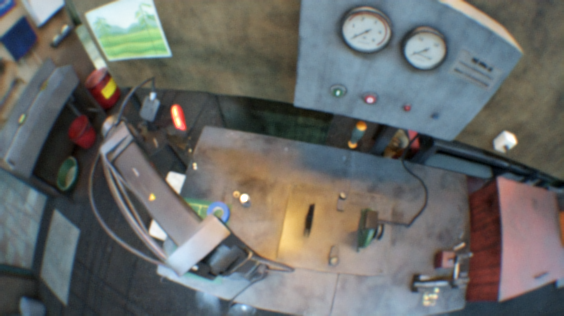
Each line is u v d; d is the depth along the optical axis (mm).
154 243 245
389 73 387
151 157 1652
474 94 349
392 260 652
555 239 434
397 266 641
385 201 739
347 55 378
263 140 858
